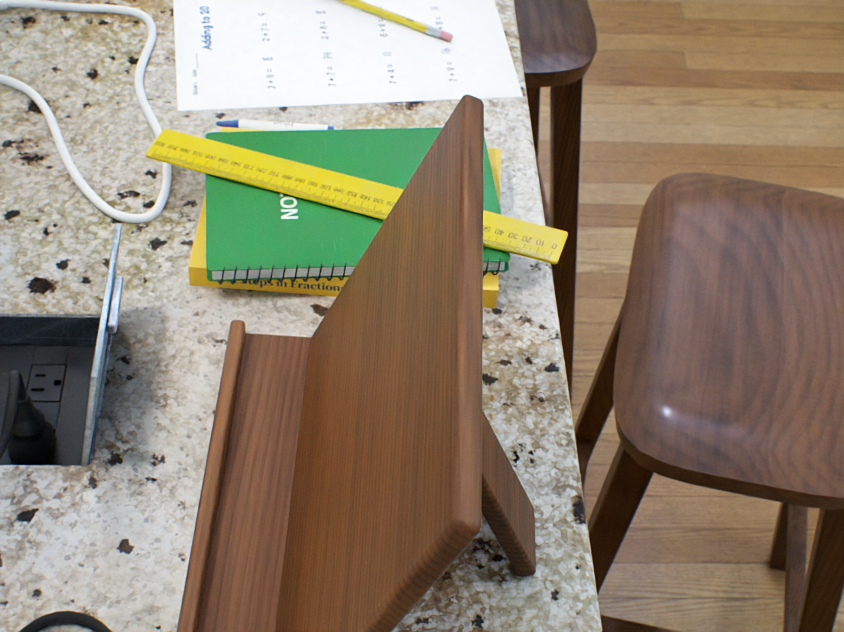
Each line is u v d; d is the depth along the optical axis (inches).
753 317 56.06
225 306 39.25
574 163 71.95
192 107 45.12
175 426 36.25
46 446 36.51
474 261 28.38
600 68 109.10
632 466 53.26
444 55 47.71
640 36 112.35
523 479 35.76
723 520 80.30
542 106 105.40
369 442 29.83
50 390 38.50
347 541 28.97
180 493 34.82
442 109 45.86
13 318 38.85
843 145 104.40
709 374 53.65
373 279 33.87
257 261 38.86
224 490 34.27
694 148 103.09
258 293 39.67
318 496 32.06
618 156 101.94
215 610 31.98
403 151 42.45
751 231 59.26
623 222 97.10
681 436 51.20
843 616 76.40
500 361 38.47
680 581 77.30
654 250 58.28
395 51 47.69
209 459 34.30
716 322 55.71
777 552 76.90
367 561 27.38
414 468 26.65
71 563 33.26
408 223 32.65
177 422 36.34
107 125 44.28
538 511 35.11
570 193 73.25
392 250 33.16
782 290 57.17
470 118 31.43
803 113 106.76
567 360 81.57
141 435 35.98
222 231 39.59
